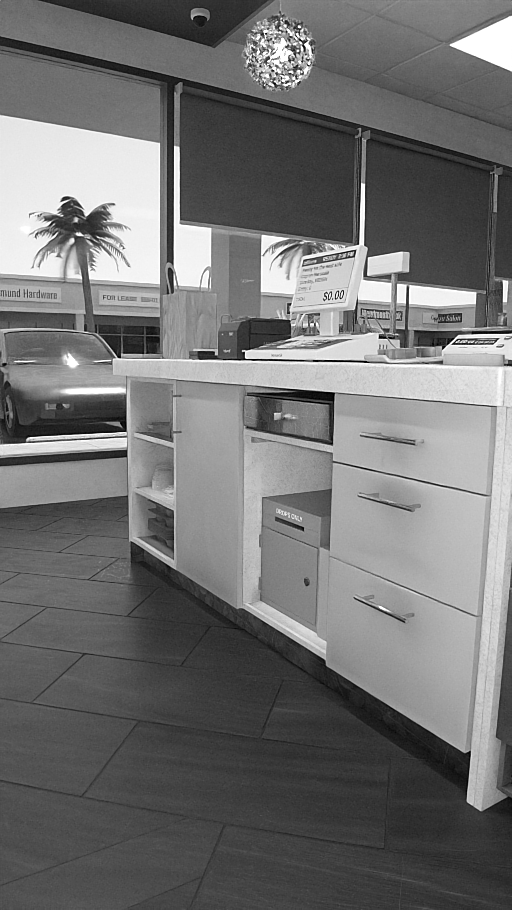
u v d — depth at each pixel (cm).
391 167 501.3
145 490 273.1
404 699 144.5
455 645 131.0
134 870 111.3
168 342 255.6
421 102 511.2
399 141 496.8
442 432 130.5
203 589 239.8
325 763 143.6
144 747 148.7
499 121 548.7
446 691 133.7
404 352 150.7
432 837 120.2
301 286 199.2
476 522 124.6
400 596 143.7
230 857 115.0
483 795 126.9
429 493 134.5
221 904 104.3
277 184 449.3
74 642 203.7
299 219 462.4
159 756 145.3
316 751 148.2
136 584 257.5
